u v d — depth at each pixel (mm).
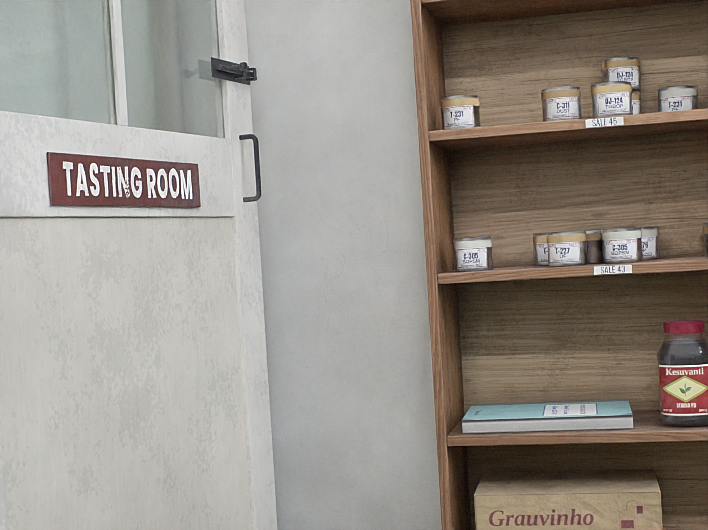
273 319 2664
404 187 2587
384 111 2592
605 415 2265
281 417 2667
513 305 2534
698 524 2462
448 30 2547
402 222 2591
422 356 2590
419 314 2589
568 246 2261
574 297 2505
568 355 2511
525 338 2531
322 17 2617
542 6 2395
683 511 2468
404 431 2604
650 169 2462
